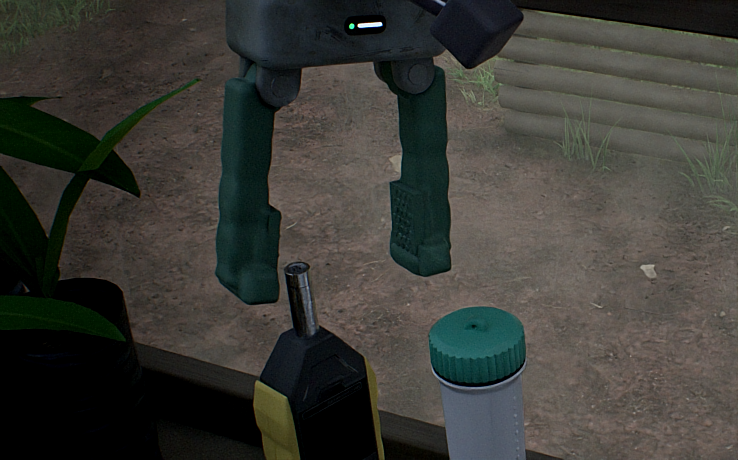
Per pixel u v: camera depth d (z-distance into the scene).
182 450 0.919
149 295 2.614
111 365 0.791
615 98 2.976
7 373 0.826
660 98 2.929
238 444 0.923
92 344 0.777
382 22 0.627
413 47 0.640
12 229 0.777
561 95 3.040
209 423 0.933
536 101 3.057
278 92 0.621
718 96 2.885
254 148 0.625
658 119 2.956
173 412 0.944
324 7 0.610
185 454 0.916
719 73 2.855
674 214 2.825
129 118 0.738
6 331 0.801
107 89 3.421
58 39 3.710
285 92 0.623
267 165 0.631
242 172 0.625
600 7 0.869
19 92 3.429
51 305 0.694
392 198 0.692
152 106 0.728
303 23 0.606
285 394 0.744
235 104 0.619
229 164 0.628
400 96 0.669
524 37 3.027
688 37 2.854
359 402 0.777
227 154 0.628
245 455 0.914
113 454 0.809
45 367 0.775
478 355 0.687
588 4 0.871
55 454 0.802
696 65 2.877
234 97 0.619
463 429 0.711
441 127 0.677
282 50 0.604
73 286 0.827
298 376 0.743
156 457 0.844
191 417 0.938
